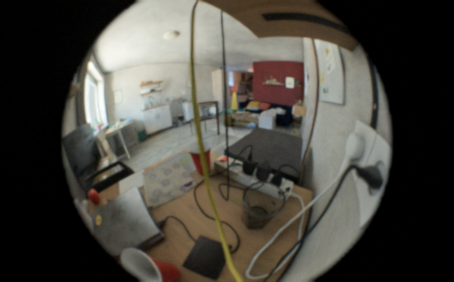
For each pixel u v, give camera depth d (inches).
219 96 175.22
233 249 5.18
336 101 6.83
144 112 89.80
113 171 28.11
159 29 28.81
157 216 7.36
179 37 49.15
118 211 5.08
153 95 104.36
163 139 97.22
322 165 10.08
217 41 68.21
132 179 11.28
